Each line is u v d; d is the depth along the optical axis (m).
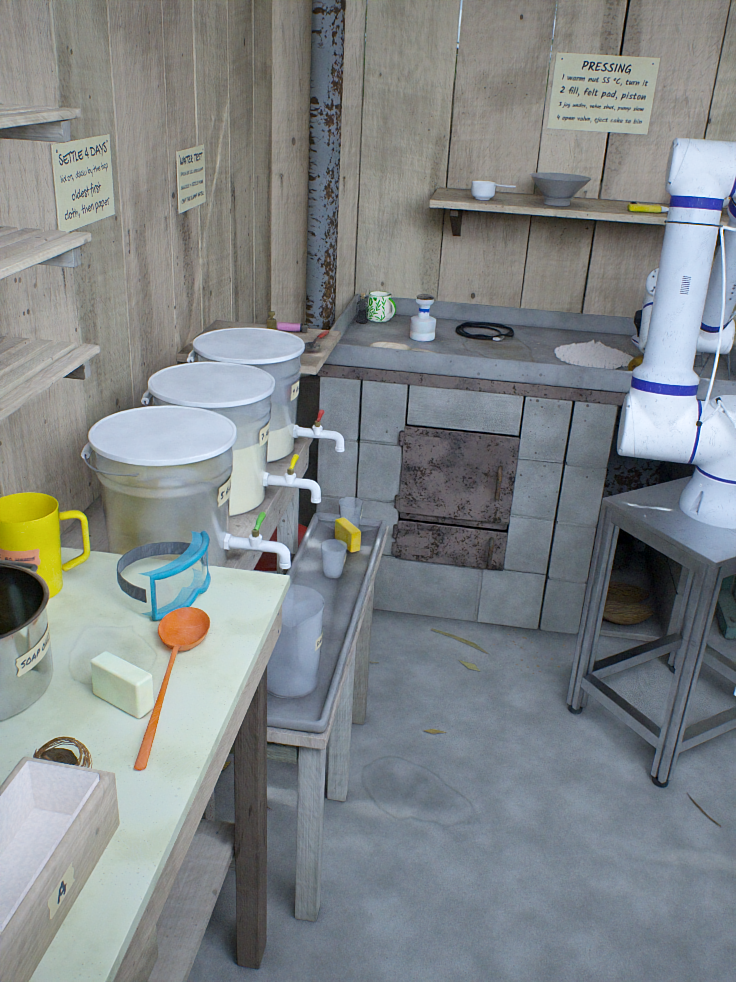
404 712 2.614
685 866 2.162
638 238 3.077
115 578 1.519
